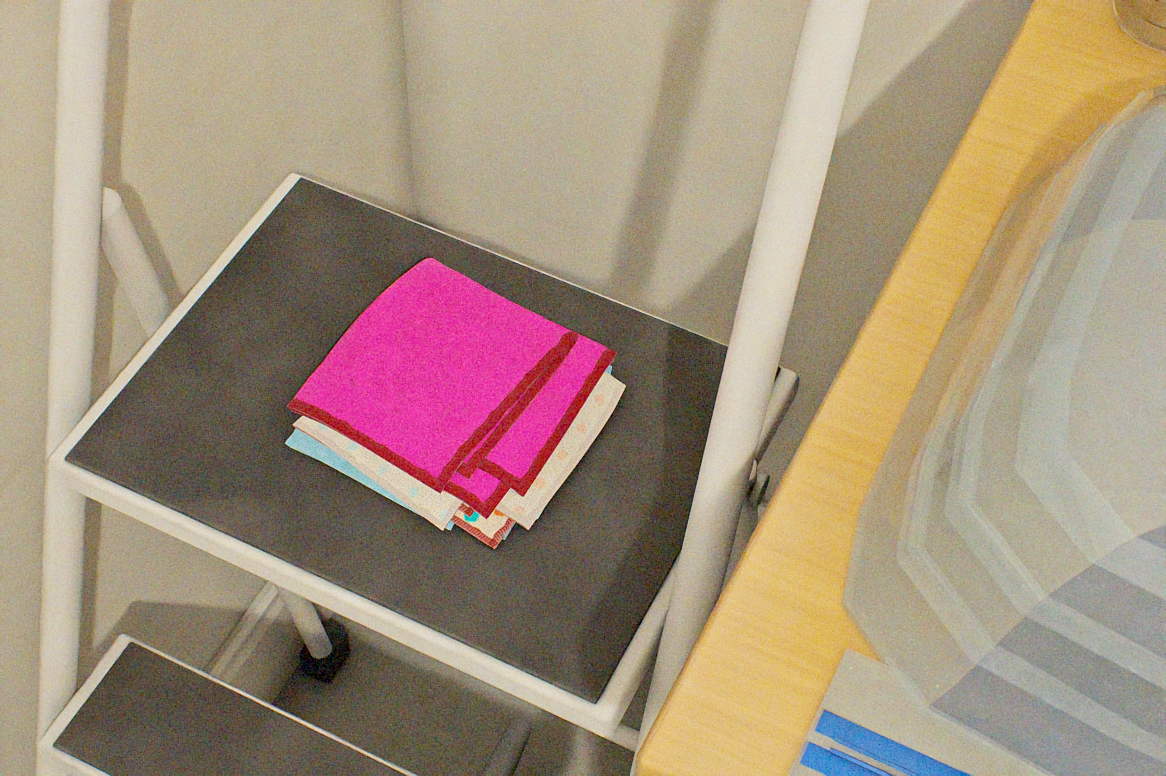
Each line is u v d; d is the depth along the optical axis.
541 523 0.976
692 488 0.993
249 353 1.042
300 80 1.286
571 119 1.399
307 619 1.562
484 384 1.003
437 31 1.396
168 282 1.221
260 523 0.971
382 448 0.979
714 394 1.034
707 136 1.343
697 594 0.887
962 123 1.220
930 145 1.247
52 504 1.064
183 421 1.011
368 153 1.441
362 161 1.437
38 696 1.169
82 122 0.913
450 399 0.996
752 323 0.798
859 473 0.751
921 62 1.198
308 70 1.292
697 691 0.686
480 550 0.964
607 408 1.019
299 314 1.062
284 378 1.032
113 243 0.993
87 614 1.297
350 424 0.986
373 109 1.418
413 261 1.090
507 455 0.980
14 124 0.995
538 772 1.636
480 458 0.974
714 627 0.704
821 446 0.759
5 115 0.984
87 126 0.915
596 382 1.015
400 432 0.982
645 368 1.044
